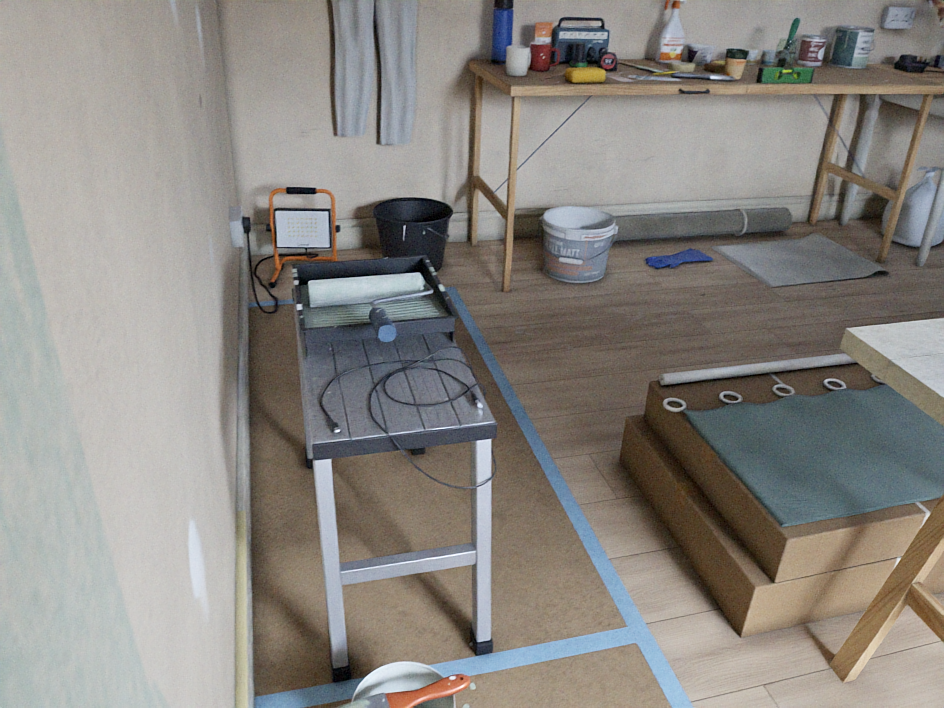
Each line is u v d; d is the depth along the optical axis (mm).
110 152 674
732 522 1585
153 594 676
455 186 3266
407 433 1235
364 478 1921
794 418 1757
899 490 1535
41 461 414
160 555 728
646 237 3417
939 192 3153
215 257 1723
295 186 3096
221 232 1988
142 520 663
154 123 958
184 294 1108
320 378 1372
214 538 1180
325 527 1288
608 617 1555
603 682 1418
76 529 466
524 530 1774
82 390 512
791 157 3611
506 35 2862
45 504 413
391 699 1203
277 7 2769
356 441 1215
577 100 3219
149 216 858
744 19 3230
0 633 333
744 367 1914
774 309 2871
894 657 1482
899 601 1343
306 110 2967
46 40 496
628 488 1921
